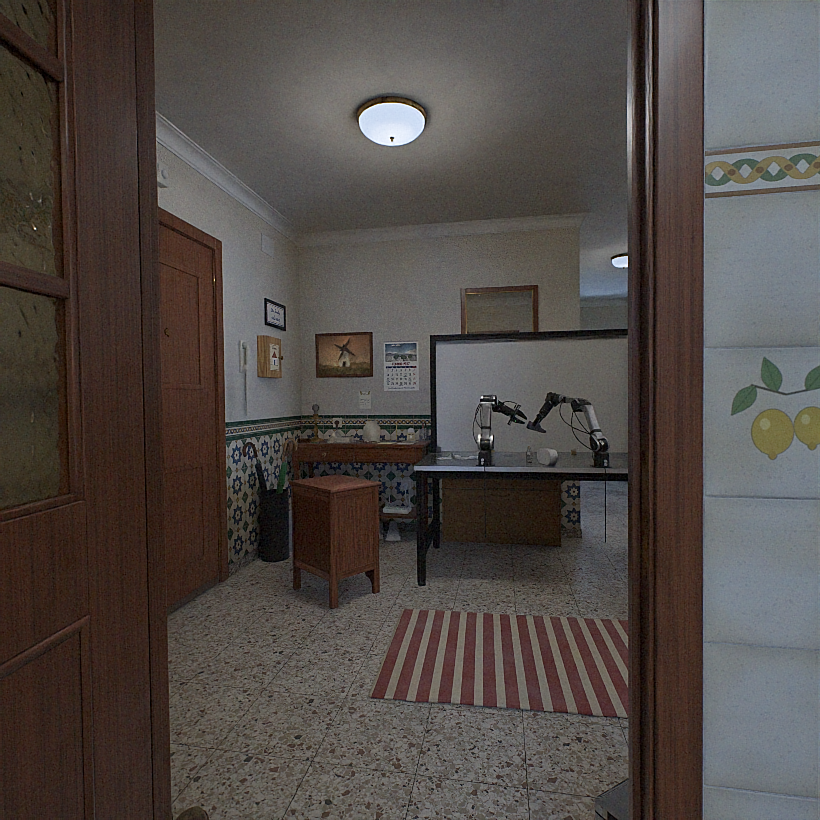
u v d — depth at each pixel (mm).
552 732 1680
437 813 1358
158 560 919
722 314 664
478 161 2985
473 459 3253
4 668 567
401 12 1824
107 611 736
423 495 2982
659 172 662
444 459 3270
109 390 744
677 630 672
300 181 3232
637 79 712
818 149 639
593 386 3574
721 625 673
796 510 654
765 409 657
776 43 645
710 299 666
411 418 4202
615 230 4263
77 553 680
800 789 661
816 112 639
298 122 2542
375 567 2886
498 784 1457
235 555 3275
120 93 774
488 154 2901
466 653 2185
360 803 1395
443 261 4121
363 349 4255
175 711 1817
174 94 2297
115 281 759
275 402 3871
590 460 3135
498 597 2815
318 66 2115
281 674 2053
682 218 658
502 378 3683
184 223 2746
